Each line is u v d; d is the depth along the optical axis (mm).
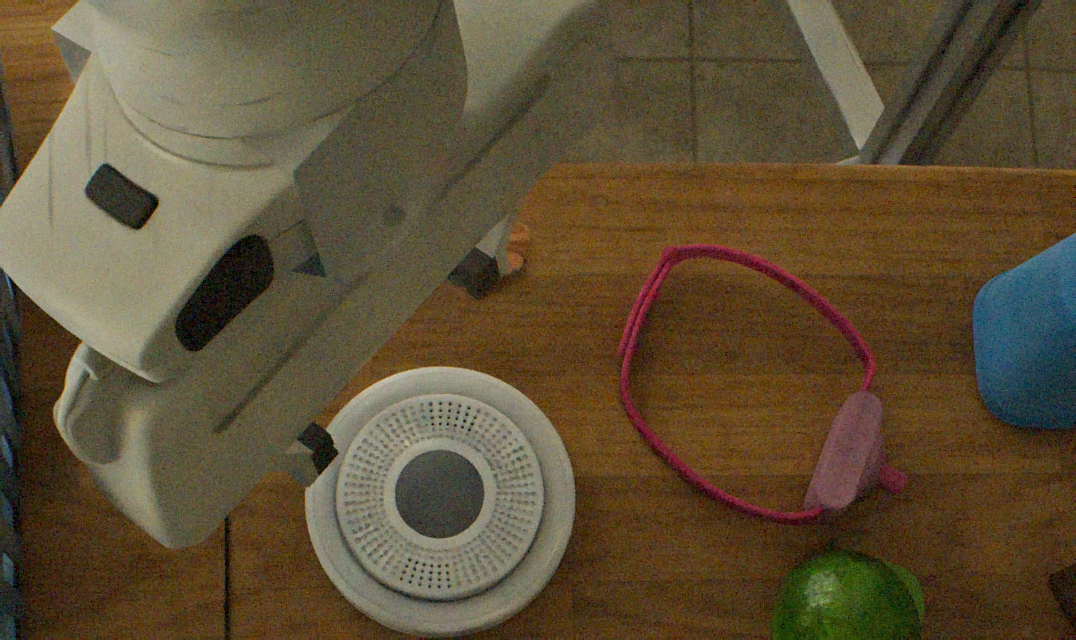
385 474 736
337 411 762
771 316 787
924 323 795
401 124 475
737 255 768
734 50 1756
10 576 735
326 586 753
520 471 742
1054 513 792
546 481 749
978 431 792
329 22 431
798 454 782
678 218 787
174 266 464
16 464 744
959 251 800
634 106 1738
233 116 446
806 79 1761
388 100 463
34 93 761
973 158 1771
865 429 755
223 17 410
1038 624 786
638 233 785
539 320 776
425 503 735
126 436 517
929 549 784
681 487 775
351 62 445
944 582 783
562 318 777
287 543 754
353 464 735
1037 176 808
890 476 769
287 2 412
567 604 764
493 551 738
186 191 466
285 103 445
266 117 447
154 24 412
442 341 770
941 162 1767
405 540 735
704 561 772
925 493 786
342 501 733
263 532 753
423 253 581
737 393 782
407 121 476
